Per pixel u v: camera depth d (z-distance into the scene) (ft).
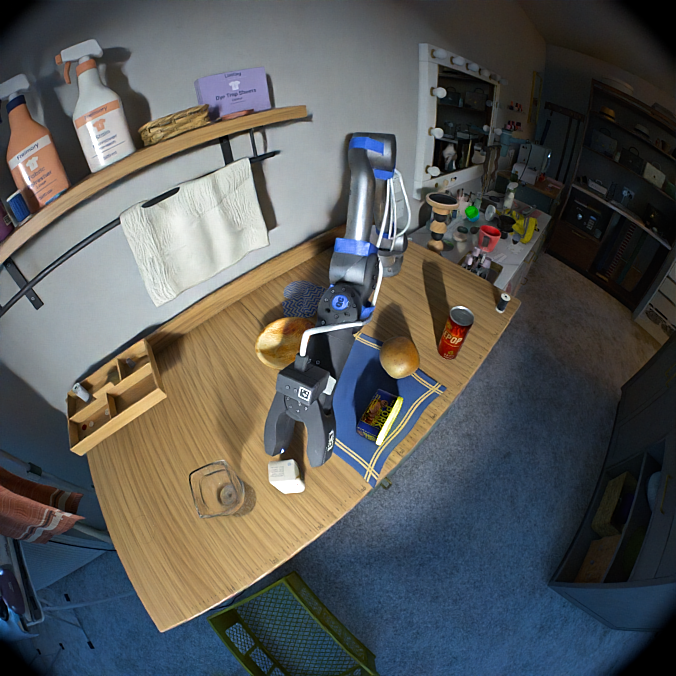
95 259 1.463
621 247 5.287
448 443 4.223
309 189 2.458
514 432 4.131
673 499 0.893
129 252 1.641
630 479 2.289
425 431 1.585
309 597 2.769
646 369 3.020
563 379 4.634
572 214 6.176
